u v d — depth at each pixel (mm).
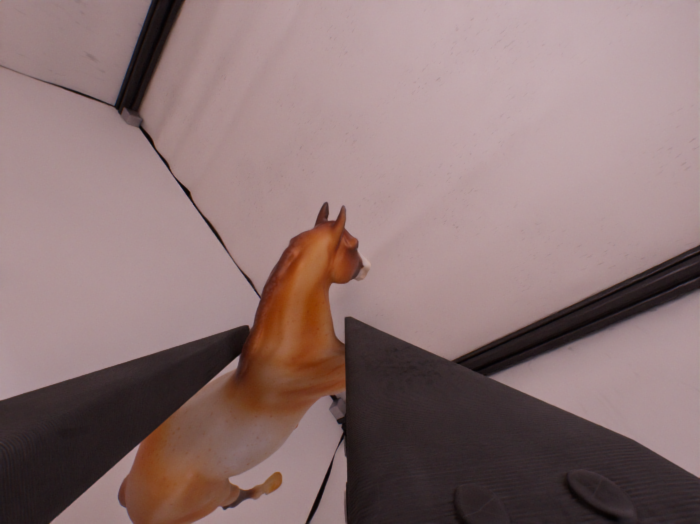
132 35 473
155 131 572
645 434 187
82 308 292
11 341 235
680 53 247
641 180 278
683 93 251
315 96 406
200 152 526
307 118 418
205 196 541
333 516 320
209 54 465
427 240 384
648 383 216
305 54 394
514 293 355
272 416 102
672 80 253
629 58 260
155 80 531
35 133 375
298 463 376
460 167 343
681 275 255
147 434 58
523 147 312
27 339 243
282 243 492
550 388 272
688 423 176
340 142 399
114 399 51
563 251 323
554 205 312
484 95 318
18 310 251
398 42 340
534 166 314
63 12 395
